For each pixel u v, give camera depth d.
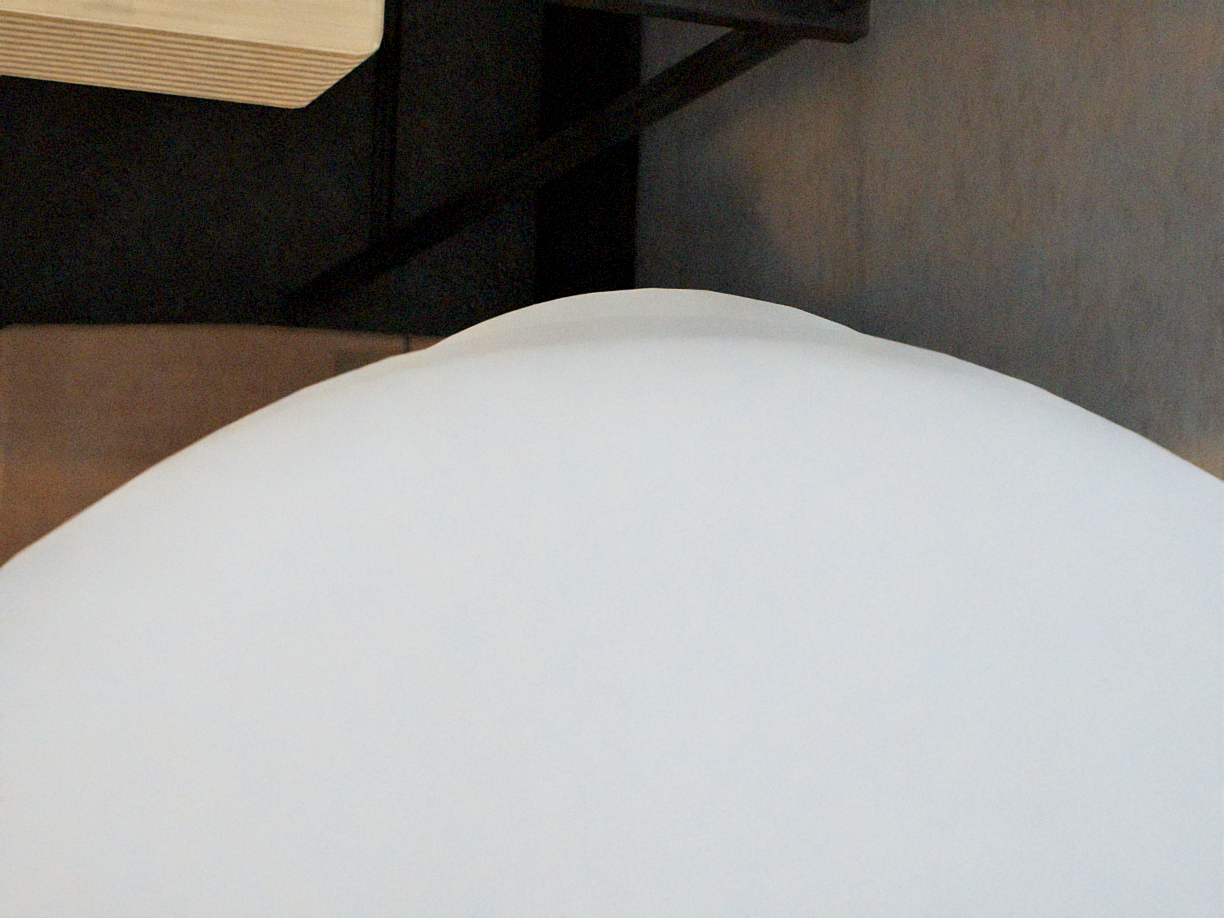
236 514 0.092
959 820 0.089
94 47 0.364
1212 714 0.090
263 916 0.089
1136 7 0.904
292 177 1.307
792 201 1.116
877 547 0.090
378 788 0.089
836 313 1.075
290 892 0.089
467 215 1.088
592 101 1.292
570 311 0.180
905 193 1.033
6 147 1.264
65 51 0.366
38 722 0.091
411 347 0.999
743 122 1.162
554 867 0.088
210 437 0.100
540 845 0.089
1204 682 0.091
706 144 1.192
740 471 0.091
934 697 0.089
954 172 1.002
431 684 0.090
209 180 1.294
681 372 0.092
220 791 0.090
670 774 0.089
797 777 0.089
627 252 1.249
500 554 0.090
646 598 0.090
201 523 0.092
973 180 0.990
